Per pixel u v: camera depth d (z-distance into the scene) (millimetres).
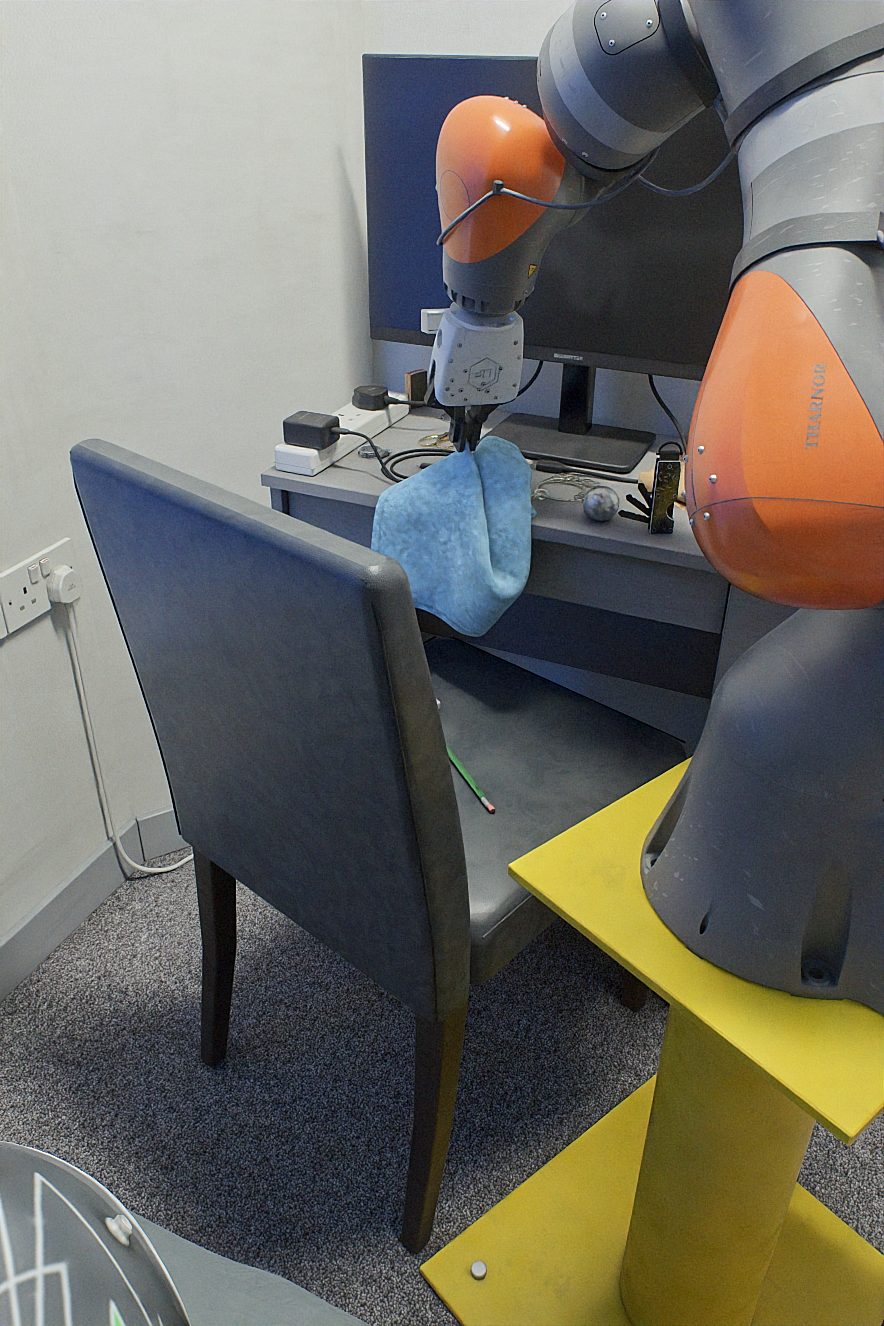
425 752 869
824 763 709
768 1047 729
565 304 1365
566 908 843
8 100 1236
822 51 637
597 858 894
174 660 1059
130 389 1465
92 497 990
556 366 1565
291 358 1564
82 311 1386
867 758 702
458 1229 1281
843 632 731
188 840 1286
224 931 1376
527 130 984
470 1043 1517
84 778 1662
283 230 1470
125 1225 428
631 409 1548
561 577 1296
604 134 880
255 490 1634
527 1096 1442
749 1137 927
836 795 713
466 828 1174
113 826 1718
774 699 734
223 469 1591
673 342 1330
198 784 1190
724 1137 936
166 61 1300
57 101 1261
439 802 911
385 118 1347
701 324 1305
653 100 842
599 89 846
